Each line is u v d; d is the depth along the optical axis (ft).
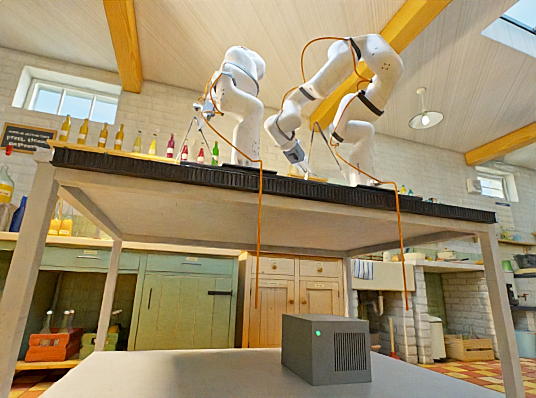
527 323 10.072
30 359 5.490
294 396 3.162
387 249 5.512
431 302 10.795
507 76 8.730
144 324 6.009
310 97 3.545
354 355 3.778
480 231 3.705
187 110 9.657
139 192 2.643
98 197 3.312
